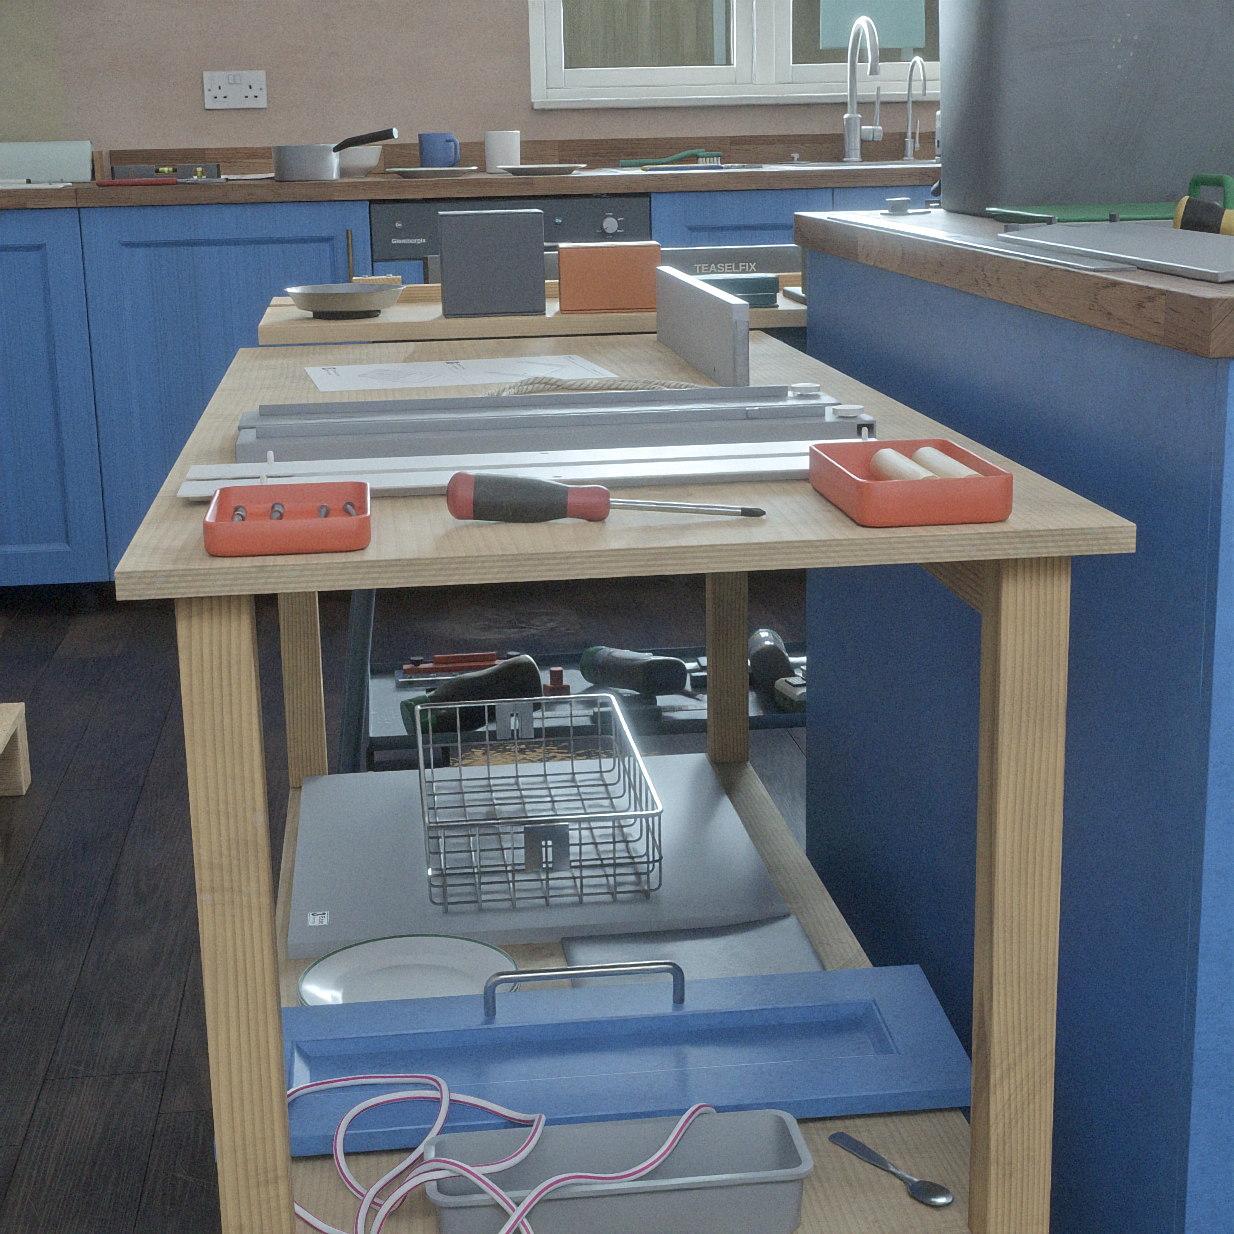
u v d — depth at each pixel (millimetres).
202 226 4263
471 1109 1571
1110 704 1483
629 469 1431
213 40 4766
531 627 4268
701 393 1740
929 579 1961
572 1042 1680
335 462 1489
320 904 2028
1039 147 2173
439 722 2618
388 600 4539
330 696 3784
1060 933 1622
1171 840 1379
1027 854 1332
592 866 1996
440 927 1964
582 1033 1690
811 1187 1503
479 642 4154
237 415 1821
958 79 2273
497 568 1214
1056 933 1348
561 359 2190
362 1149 1550
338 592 4628
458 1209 1397
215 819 1261
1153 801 1408
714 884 2058
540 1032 1689
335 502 1340
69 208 4223
